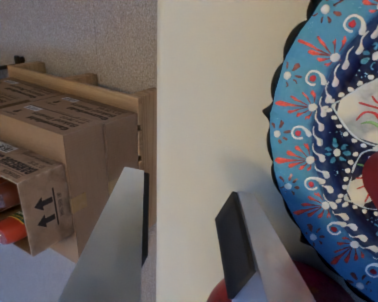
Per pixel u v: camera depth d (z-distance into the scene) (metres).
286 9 0.166
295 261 0.189
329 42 0.139
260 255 0.105
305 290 0.100
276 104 0.158
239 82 0.192
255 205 0.122
